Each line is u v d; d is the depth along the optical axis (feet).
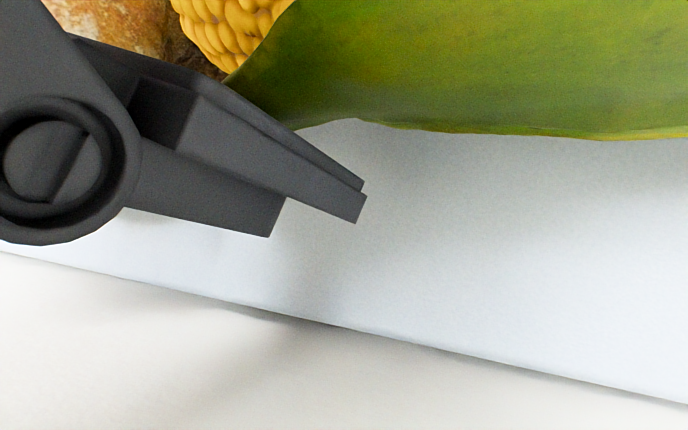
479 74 0.169
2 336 0.345
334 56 0.179
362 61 0.177
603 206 0.284
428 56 0.166
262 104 0.213
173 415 0.253
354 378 0.313
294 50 0.183
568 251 0.294
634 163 0.275
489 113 0.203
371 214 0.350
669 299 0.272
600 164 0.283
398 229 0.341
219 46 0.226
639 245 0.277
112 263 0.479
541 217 0.299
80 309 0.417
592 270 0.289
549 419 0.276
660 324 0.275
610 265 0.284
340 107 0.224
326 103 0.219
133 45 0.282
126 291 0.482
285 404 0.273
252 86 0.200
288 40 0.180
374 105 0.221
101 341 0.348
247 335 0.380
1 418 0.240
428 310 0.336
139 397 0.270
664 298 0.274
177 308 0.437
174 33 0.305
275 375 0.310
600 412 0.288
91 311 0.413
